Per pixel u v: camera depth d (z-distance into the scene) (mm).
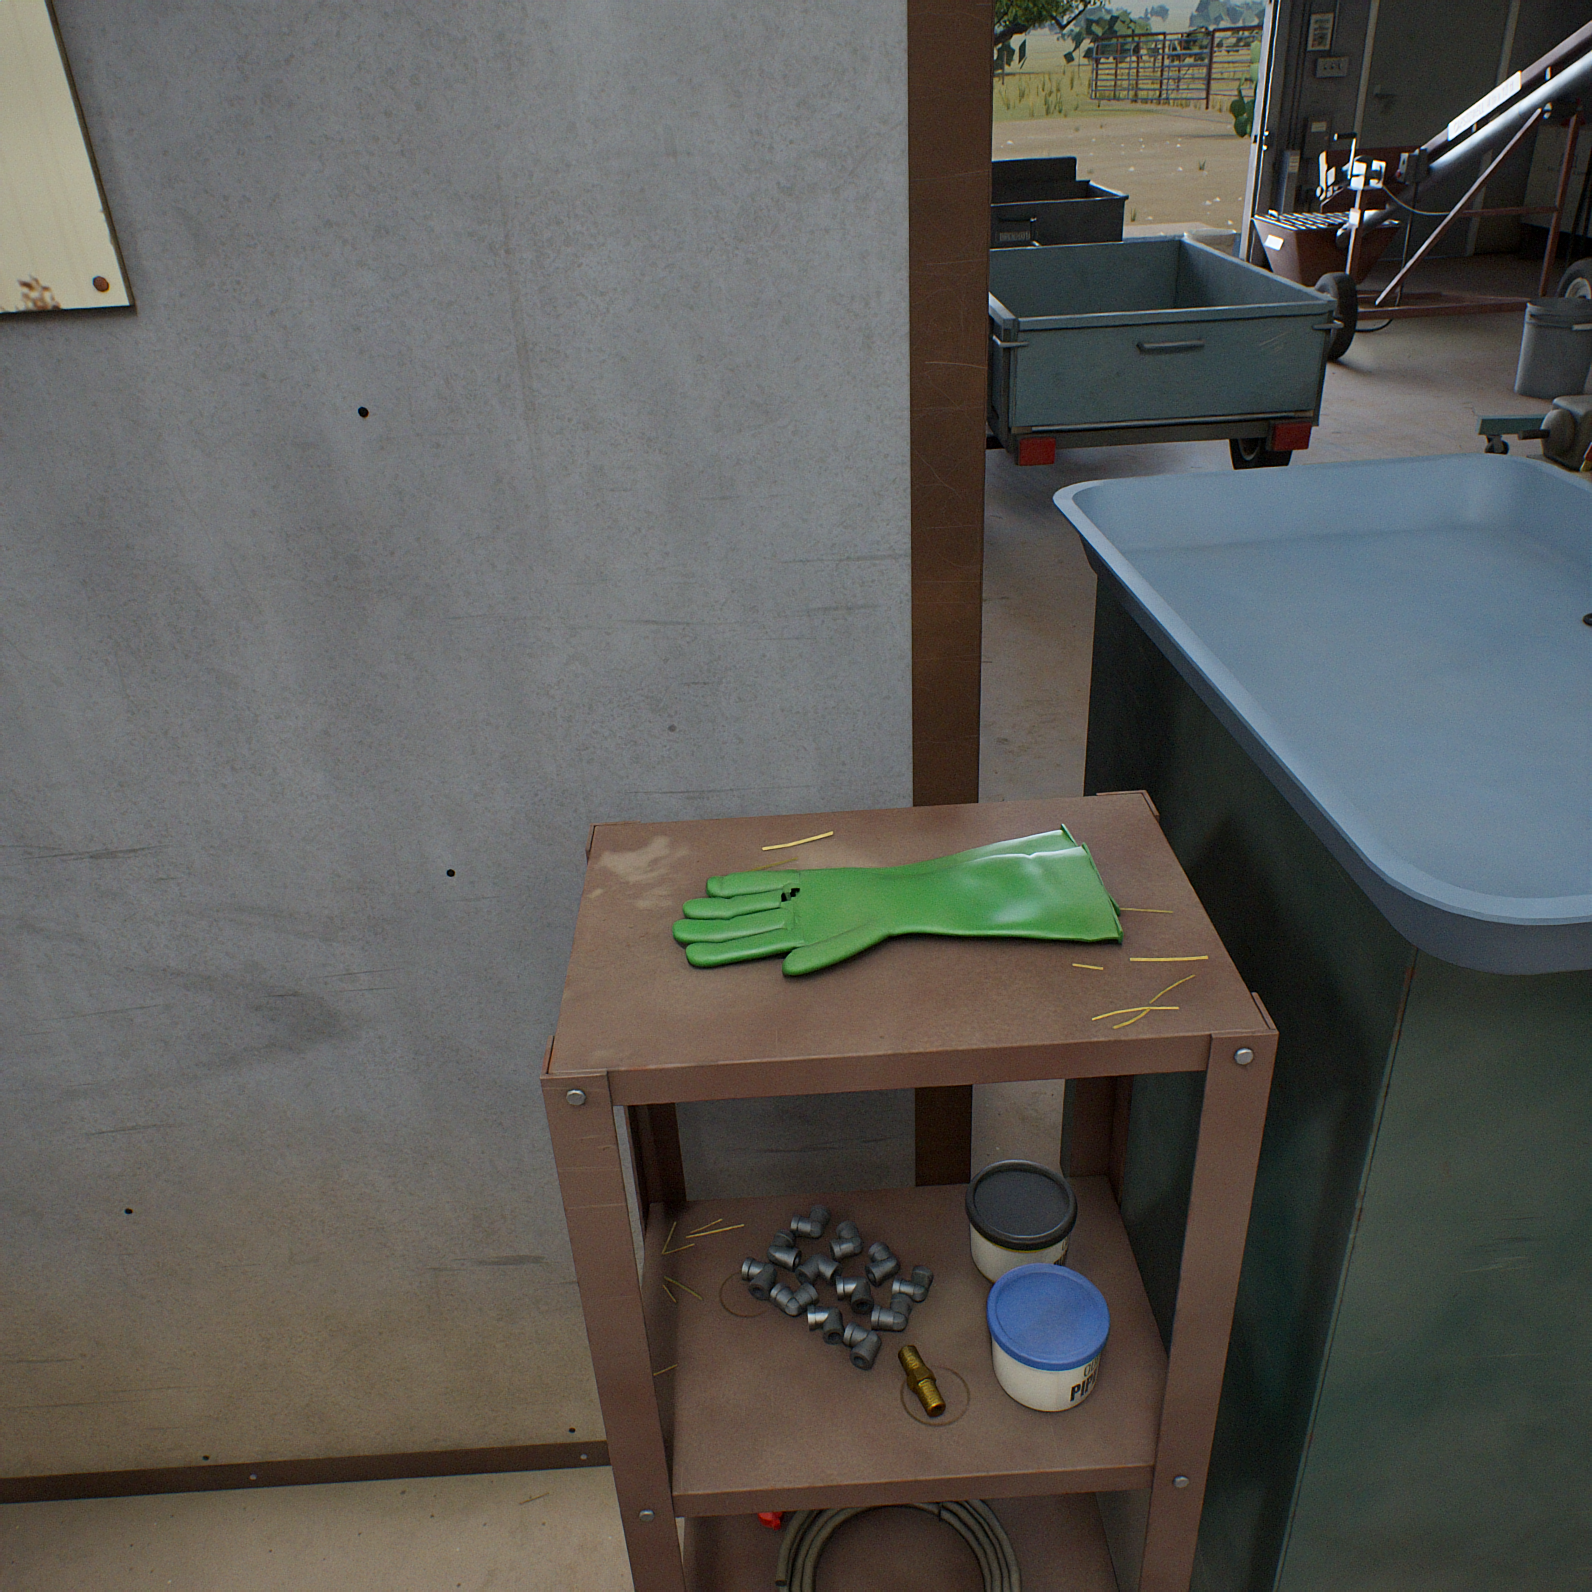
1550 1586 1136
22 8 840
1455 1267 939
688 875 975
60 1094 1279
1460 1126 873
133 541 1019
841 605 1064
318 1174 1340
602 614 1061
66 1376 1473
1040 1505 1386
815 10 864
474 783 1131
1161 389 4012
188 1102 1289
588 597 1054
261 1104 1294
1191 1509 1016
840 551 1042
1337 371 6338
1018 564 4223
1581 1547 1110
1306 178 8898
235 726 1097
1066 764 3047
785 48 874
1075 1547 1346
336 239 921
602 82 880
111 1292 1411
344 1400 1508
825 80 884
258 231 917
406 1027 1254
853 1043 801
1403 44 8546
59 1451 1534
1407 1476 1054
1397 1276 941
